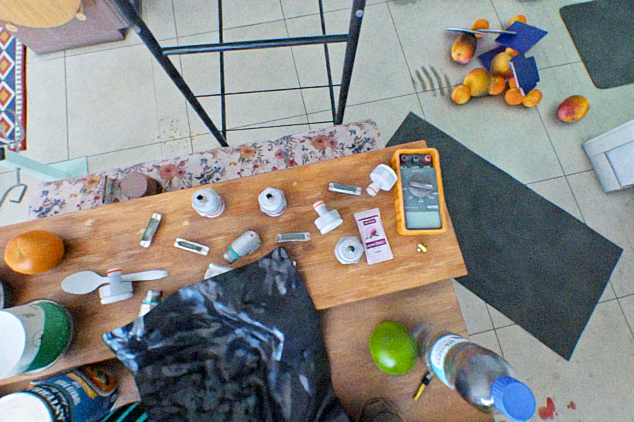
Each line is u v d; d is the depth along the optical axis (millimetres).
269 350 402
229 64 1473
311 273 435
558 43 1534
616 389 1172
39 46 1424
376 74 1474
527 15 1570
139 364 391
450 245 447
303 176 468
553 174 1371
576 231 1309
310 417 388
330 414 394
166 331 388
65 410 340
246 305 397
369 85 1460
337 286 431
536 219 1318
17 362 328
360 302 460
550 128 1424
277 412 394
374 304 460
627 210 1338
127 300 422
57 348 372
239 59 1481
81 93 1424
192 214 451
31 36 1368
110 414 350
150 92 1431
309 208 457
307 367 411
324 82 1459
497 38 1477
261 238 445
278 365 394
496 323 1220
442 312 459
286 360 400
